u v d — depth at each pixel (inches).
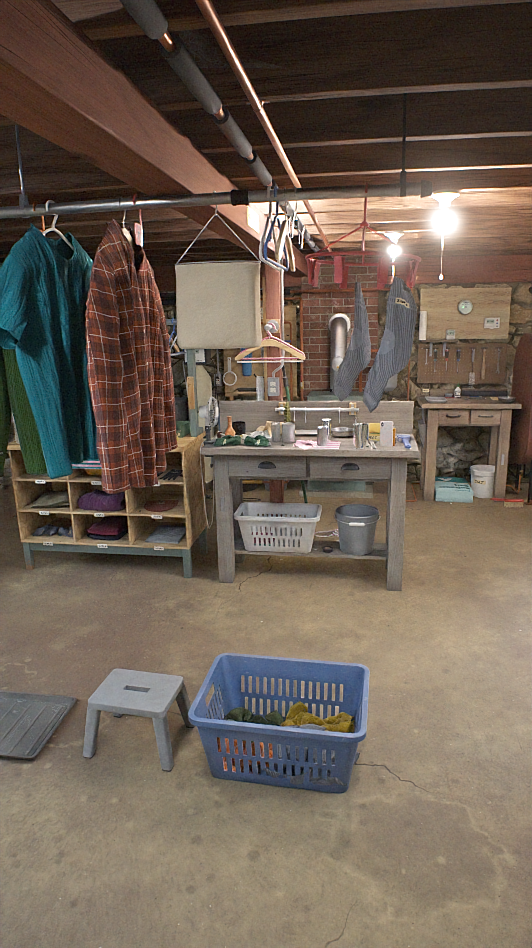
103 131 44.93
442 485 208.44
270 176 82.92
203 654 113.81
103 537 150.88
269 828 73.98
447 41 50.69
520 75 50.51
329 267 210.84
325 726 88.28
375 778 81.84
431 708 96.42
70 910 63.41
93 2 39.83
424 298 209.16
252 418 150.95
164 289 223.68
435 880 66.21
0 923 61.86
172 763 84.42
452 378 215.12
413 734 90.44
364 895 64.70
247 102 54.98
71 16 40.27
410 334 65.00
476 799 77.58
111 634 121.67
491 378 213.04
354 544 140.70
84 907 63.76
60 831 73.83
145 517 156.74
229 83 54.21
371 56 51.90
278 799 78.59
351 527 139.39
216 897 64.85
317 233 145.70
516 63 50.32
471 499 201.98
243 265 67.34
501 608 128.88
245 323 68.61
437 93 65.54
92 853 70.63
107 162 53.87
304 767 78.46
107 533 150.11
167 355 83.29
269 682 92.38
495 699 98.17
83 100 40.88
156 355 78.90
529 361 189.22
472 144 80.16
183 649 115.67
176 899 64.67
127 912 63.19
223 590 140.72
